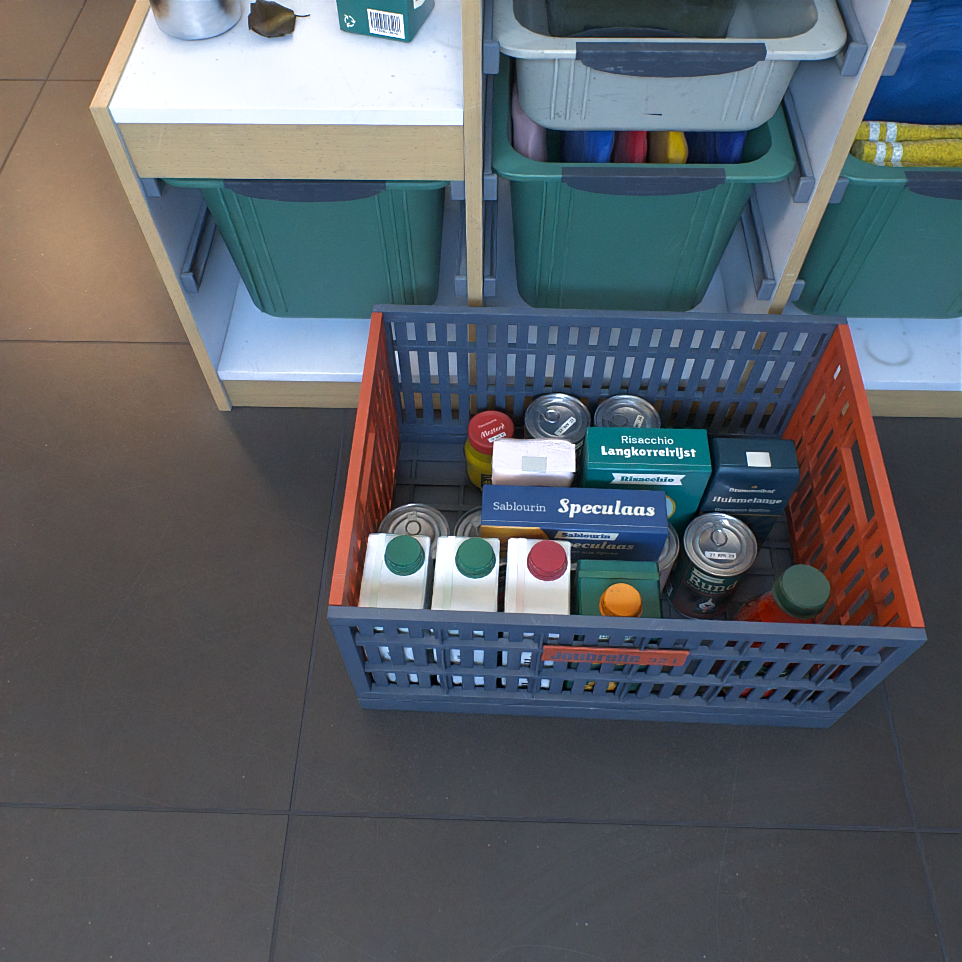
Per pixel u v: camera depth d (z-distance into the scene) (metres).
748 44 0.707
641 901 0.793
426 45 0.787
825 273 0.957
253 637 0.937
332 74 0.764
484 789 0.848
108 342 1.171
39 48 1.552
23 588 0.972
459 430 1.041
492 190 0.809
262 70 0.769
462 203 1.001
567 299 1.003
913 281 0.957
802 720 0.856
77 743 0.877
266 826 0.832
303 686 0.907
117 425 1.094
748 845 0.818
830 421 0.870
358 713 0.891
